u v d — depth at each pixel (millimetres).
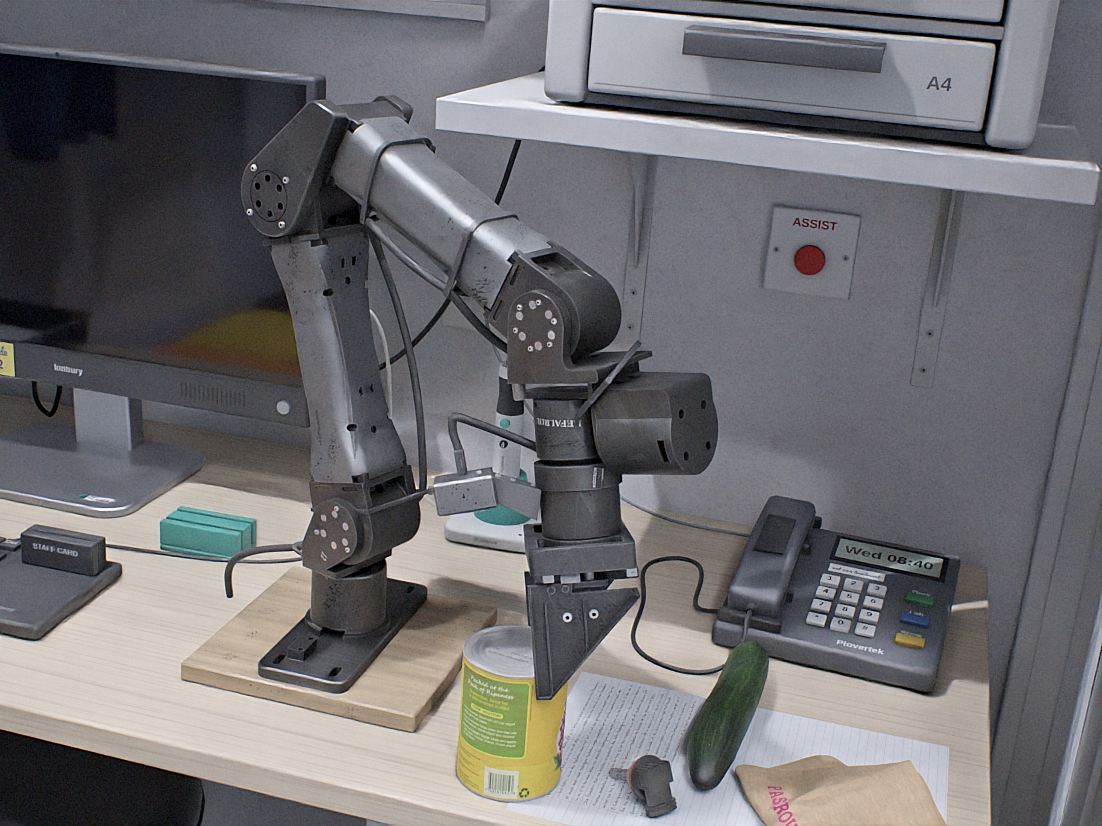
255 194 1063
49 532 1258
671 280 1460
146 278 1408
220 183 1353
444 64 1460
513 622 1253
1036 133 1139
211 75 1322
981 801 1037
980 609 1344
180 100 1339
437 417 1584
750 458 1493
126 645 1166
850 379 1438
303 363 1098
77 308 1441
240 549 1327
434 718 1094
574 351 938
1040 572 1421
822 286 1405
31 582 1226
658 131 1036
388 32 1466
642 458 925
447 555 1375
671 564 1392
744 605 1223
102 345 1446
